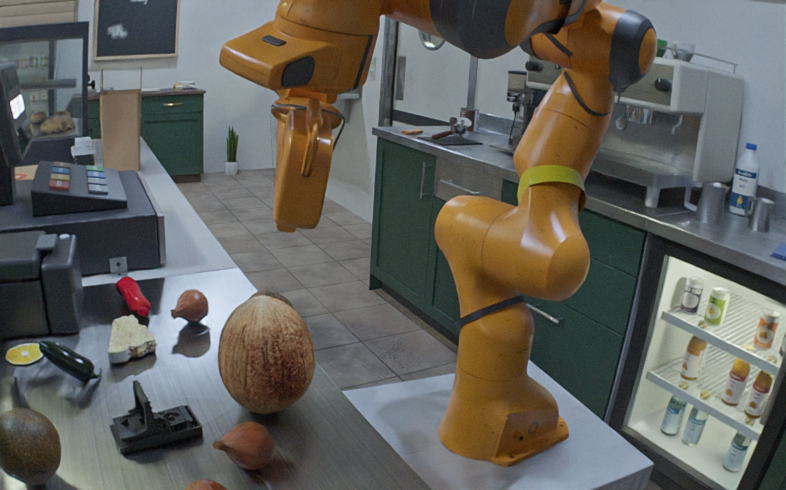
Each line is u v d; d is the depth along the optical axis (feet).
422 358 8.544
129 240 3.256
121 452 1.758
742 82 5.953
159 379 2.261
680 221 5.318
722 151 6.037
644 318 5.659
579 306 6.399
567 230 2.483
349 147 15.548
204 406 2.125
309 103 1.496
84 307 2.792
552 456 2.905
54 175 3.409
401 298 10.307
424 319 9.715
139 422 1.863
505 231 2.594
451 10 1.445
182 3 17.224
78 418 1.909
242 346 1.954
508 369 2.778
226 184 17.854
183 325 2.744
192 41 17.789
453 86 11.675
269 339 1.966
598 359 6.186
